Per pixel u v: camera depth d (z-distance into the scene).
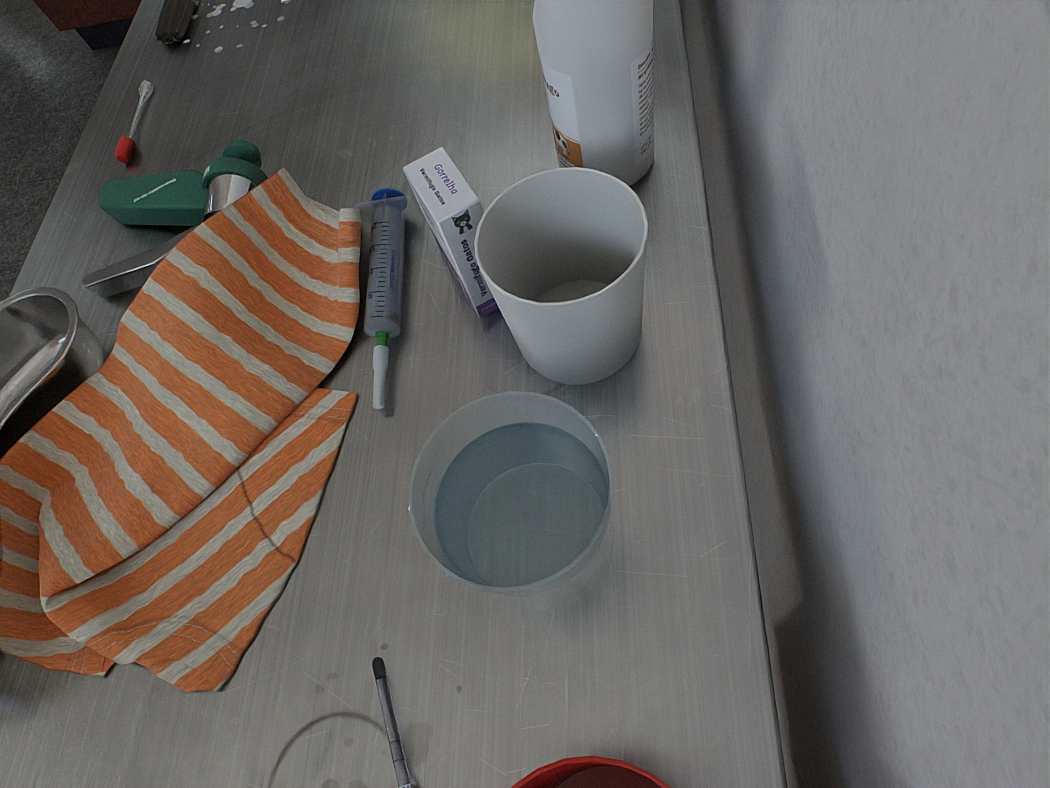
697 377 0.347
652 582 0.305
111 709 0.328
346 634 0.322
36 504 0.383
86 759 0.319
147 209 0.459
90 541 0.348
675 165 0.415
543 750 0.283
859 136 0.222
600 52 0.327
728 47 0.469
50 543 0.352
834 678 0.296
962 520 0.167
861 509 0.244
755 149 0.397
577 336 0.308
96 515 0.362
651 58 0.352
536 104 0.464
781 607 0.407
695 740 0.274
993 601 0.154
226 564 0.348
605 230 0.342
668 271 0.380
